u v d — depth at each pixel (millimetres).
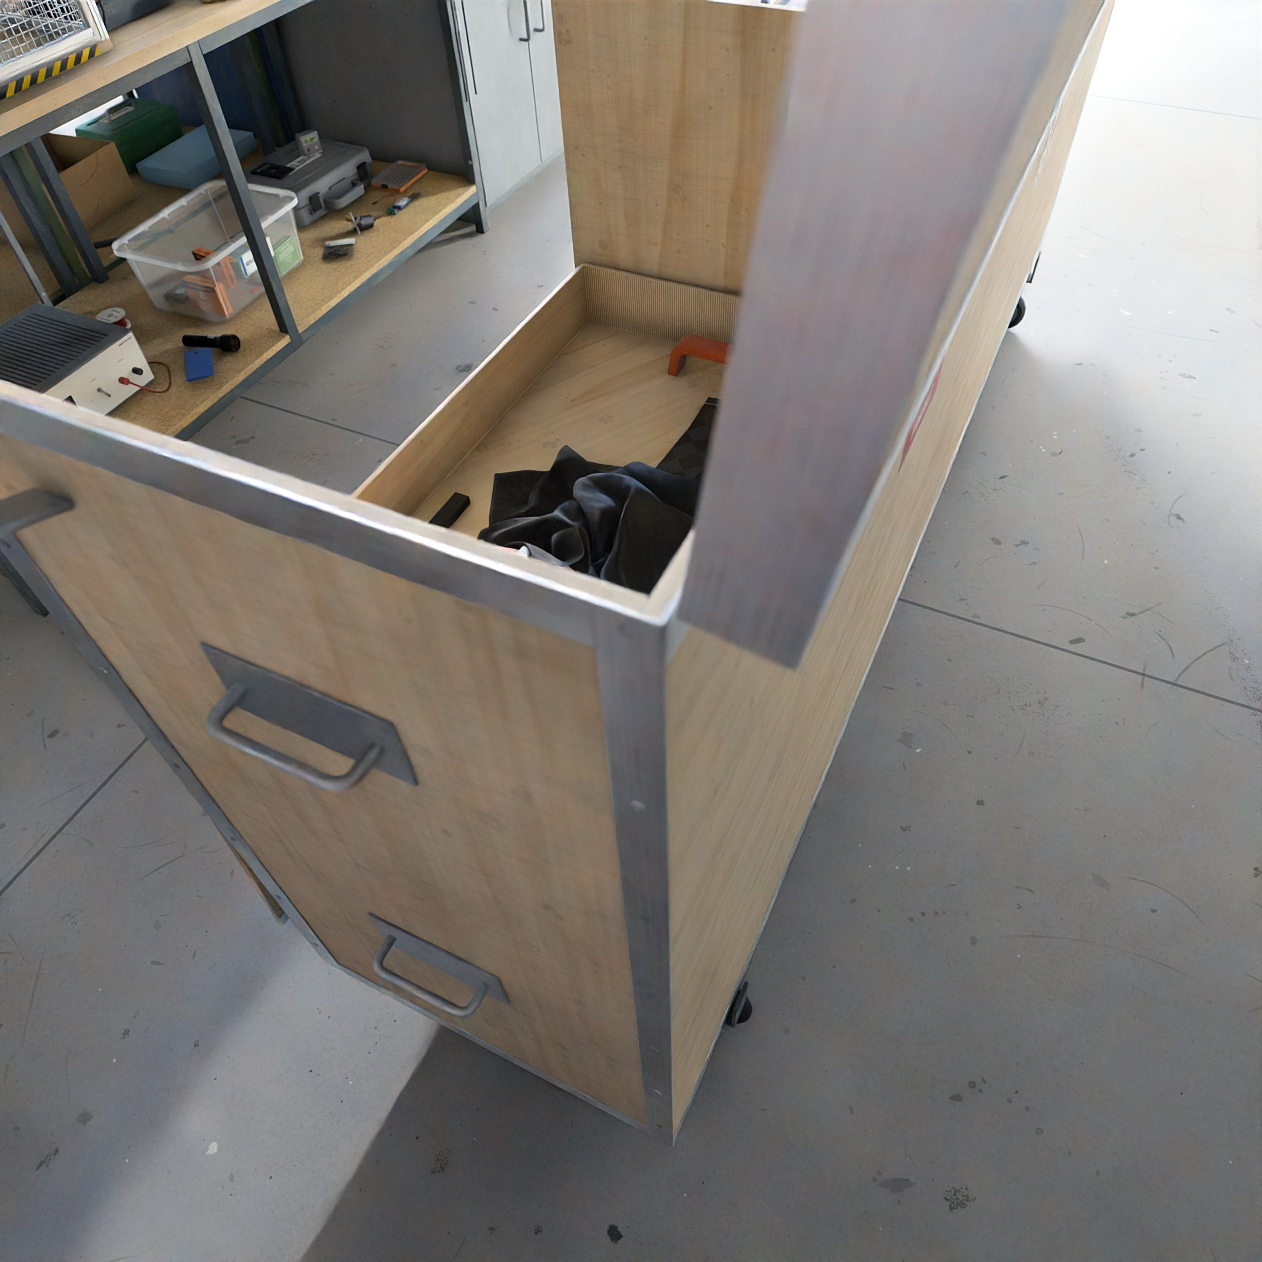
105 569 578
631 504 904
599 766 467
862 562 929
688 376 1122
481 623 418
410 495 967
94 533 545
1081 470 2014
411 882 770
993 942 1360
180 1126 1242
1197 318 2371
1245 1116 1199
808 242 220
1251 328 2334
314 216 2567
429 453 975
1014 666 1682
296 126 2819
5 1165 1217
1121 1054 1254
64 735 1665
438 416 968
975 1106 1221
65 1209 1182
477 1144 1215
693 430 1046
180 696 692
